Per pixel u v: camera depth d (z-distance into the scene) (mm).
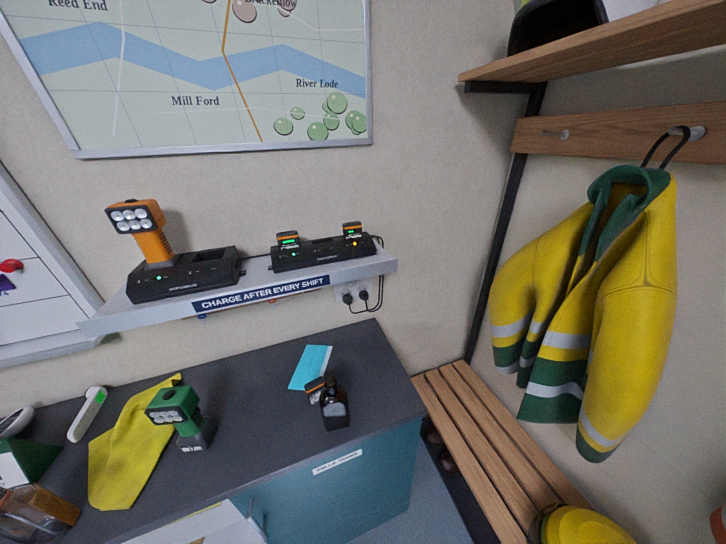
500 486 852
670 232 427
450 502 1144
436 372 1264
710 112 425
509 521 775
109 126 479
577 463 845
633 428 668
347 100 597
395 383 723
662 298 427
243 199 627
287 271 619
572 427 836
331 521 821
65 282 566
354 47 553
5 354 561
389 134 677
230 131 547
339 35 534
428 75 641
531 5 437
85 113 460
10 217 485
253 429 622
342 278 604
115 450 570
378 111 640
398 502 971
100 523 477
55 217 520
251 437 605
